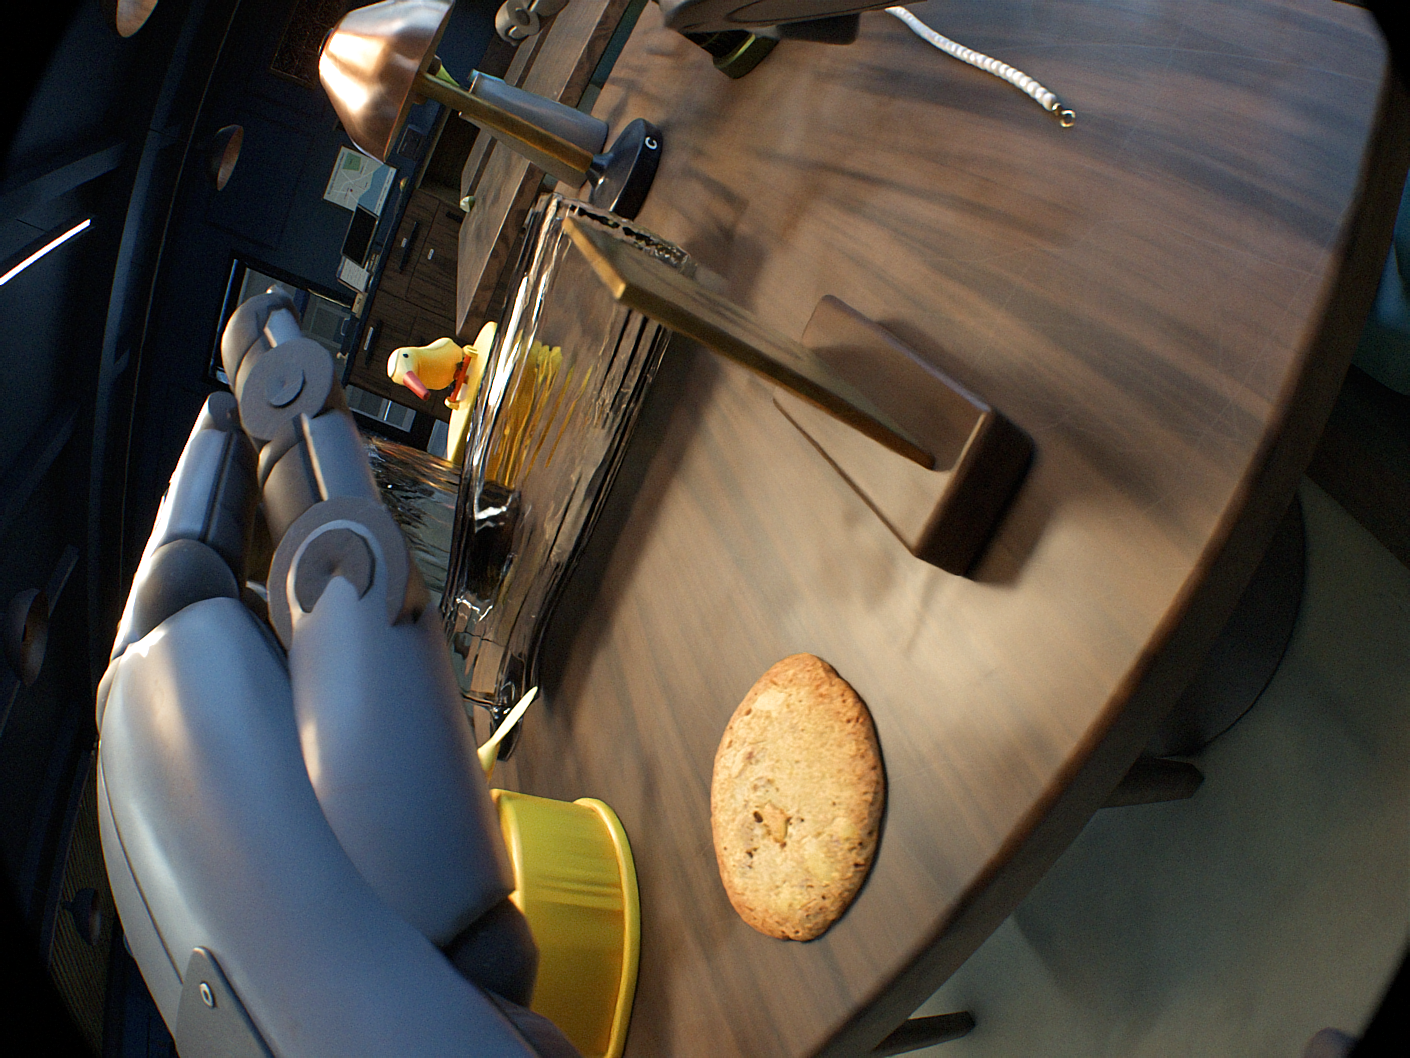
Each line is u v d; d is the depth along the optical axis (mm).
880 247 219
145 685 67
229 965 56
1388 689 478
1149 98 138
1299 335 100
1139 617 122
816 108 277
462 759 83
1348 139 88
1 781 2418
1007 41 187
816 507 216
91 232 2781
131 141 2686
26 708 2934
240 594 91
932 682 163
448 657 94
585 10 1004
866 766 168
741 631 232
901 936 148
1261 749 608
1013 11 186
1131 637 122
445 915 69
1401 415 247
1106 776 134
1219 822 628
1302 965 468
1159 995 612
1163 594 118
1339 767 511
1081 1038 675
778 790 187
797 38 107
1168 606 117
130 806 63
